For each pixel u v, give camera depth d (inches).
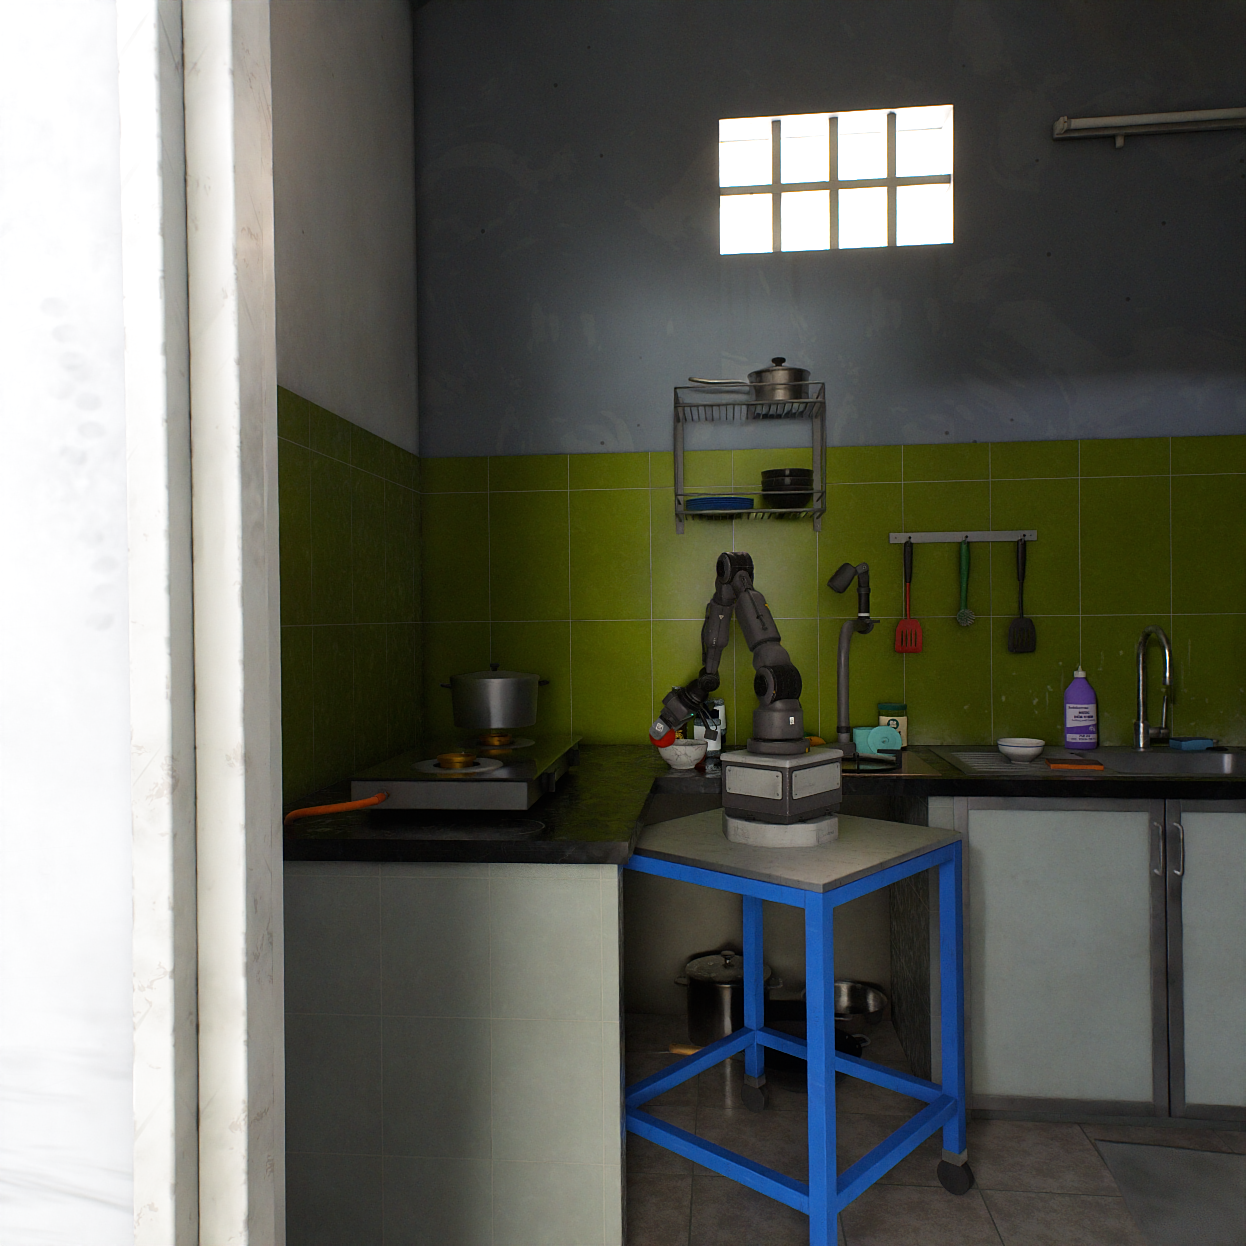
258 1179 28.50
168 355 26.84
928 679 117.16
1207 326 114.19
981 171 116.48
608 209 120.75
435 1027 71.01
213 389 27.74
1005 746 100.22
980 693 116.60
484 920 70.61
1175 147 114.40
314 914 71.82
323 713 92.37
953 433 116.99
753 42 118.92
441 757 82.70
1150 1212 80.43
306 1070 71.95
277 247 84.73
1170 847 92.48
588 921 69.88
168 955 26.75
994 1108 94.20
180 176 27.58
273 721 32.76
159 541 26.68
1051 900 93.77
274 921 32.73
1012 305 116.24
